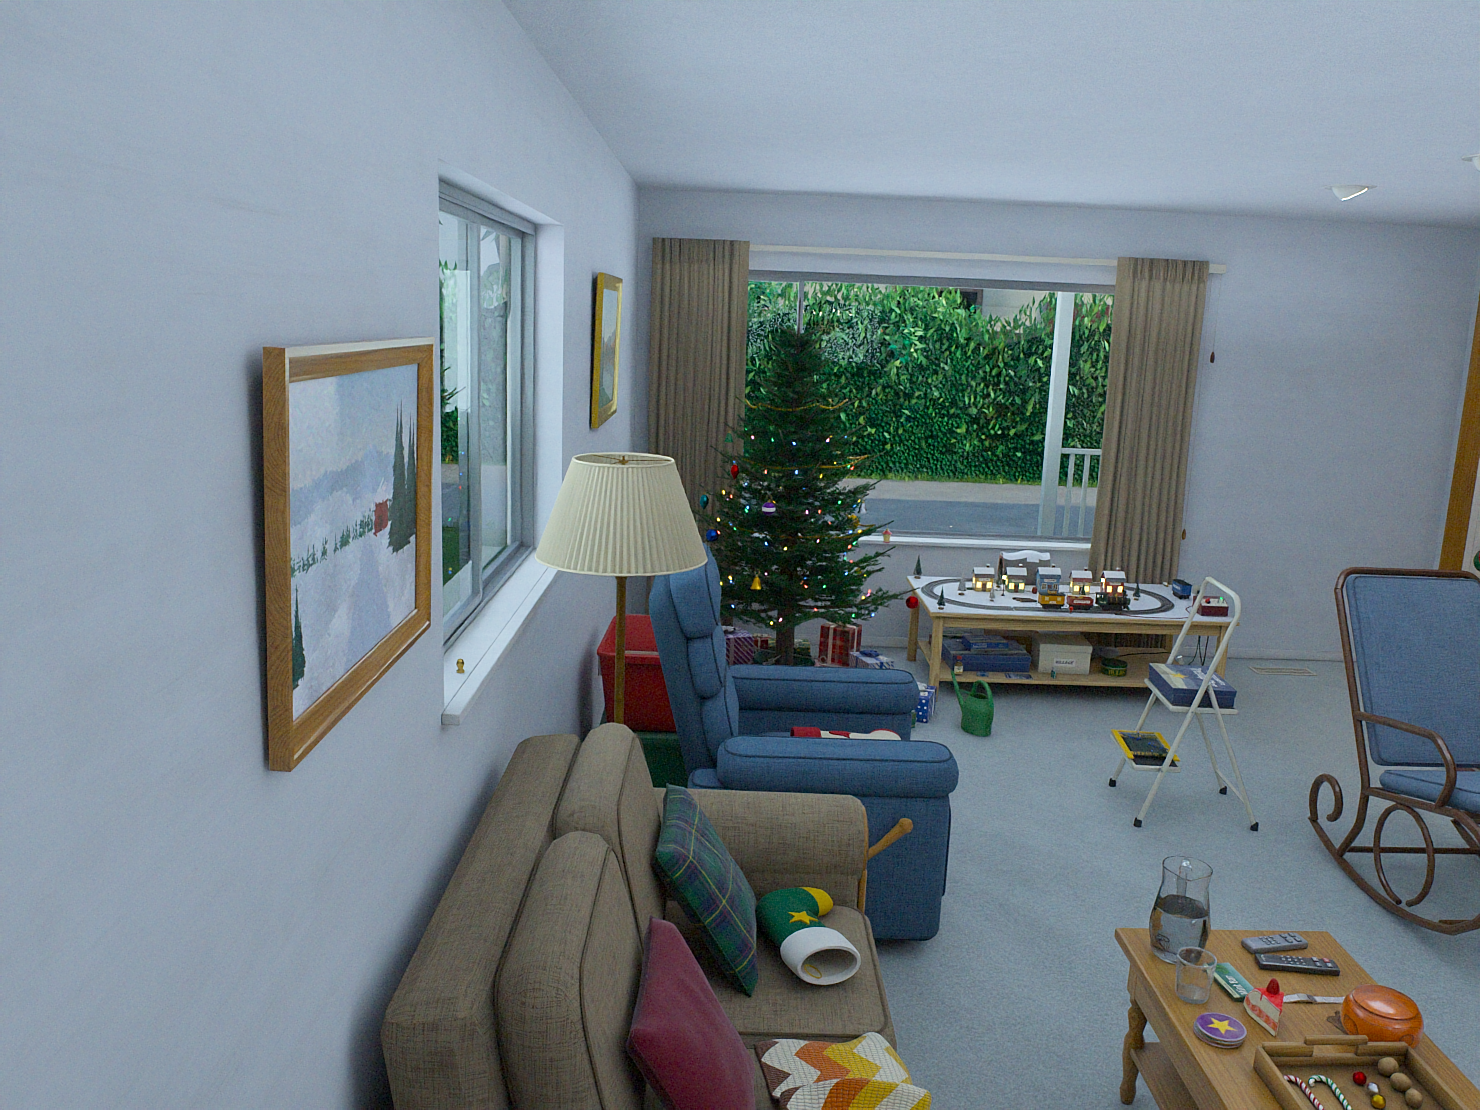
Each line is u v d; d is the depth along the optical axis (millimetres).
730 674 3705
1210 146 3889
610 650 4403
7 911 814
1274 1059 2166
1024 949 3392
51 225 841
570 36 2700
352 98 1499
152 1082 1038
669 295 6042
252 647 1246
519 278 3400
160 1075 1054
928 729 5222
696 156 4701
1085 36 2506
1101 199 5632
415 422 1779
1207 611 5581
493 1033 1611
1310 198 5171
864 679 3888
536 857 2059
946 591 5909
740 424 6180
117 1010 974
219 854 1175
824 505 5556
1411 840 4209
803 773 3173
